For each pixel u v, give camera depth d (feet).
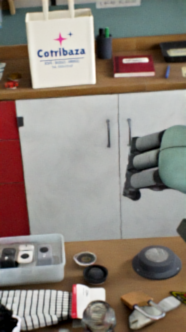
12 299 3.695
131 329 3.490
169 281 3.850
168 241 4.240
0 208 8.214
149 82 7.326
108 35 8.178
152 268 3.889
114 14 8.331
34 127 7.600
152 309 3.589
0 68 8.250
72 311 3.544
